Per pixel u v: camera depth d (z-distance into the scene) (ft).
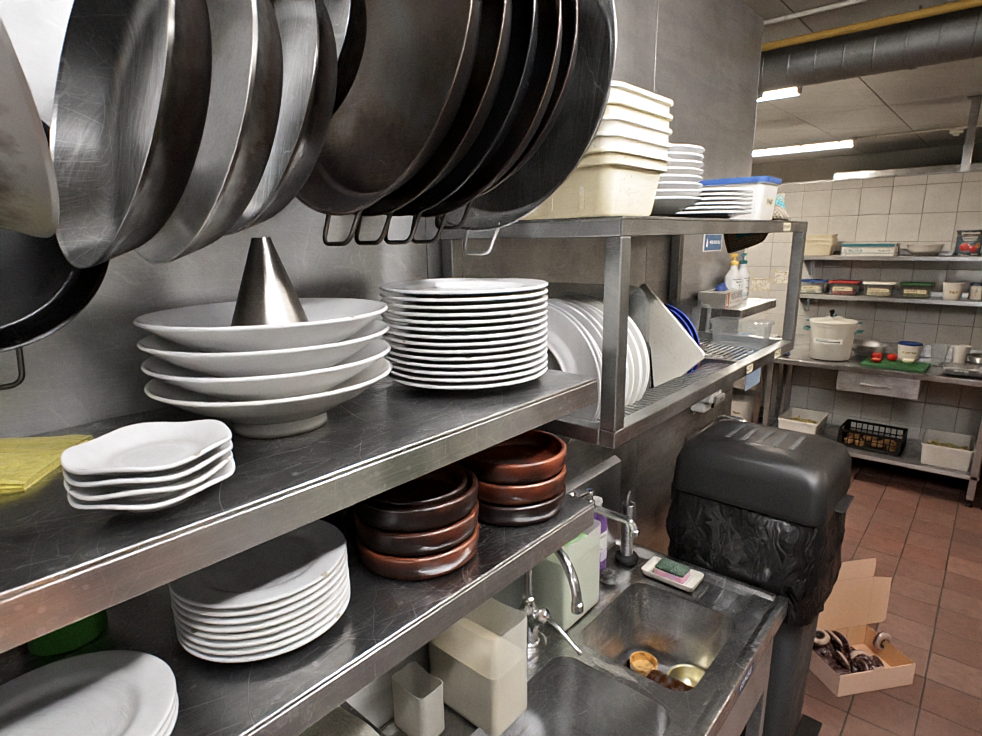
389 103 2.388
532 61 2.246
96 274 2.327
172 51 1.395
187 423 1.982
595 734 4.836
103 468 1.559
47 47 2.314
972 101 13.071
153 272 2.720
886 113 14.768
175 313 2.513
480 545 2.987
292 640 2.169
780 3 7.522
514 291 2.800
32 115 1.279
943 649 8.408
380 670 2.298
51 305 2.300
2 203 1.441
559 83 2.596
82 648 2.280
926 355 14.377
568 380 3.201
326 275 3.419
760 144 19.574
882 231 14.537
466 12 2.088
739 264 8.736
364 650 2.240
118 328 2.644
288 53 2.109
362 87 2.498
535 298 3.069
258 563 2.380
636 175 3.292
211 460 1.718
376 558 2.675
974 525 11.894
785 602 5.497
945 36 7.360
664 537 8.037
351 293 3.569
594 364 3.589
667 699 4.408
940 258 13.119
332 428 2.460
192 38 1.466
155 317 2.379
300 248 3.268
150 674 1.970
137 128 1.945
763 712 5.835
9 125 1.280
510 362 2.865
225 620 2.082
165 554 1.602
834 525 5.752
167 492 1.660
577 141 2.804
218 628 2.090
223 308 2.717
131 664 2.019
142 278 2.688
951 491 13.450
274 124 1.696
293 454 2.169
